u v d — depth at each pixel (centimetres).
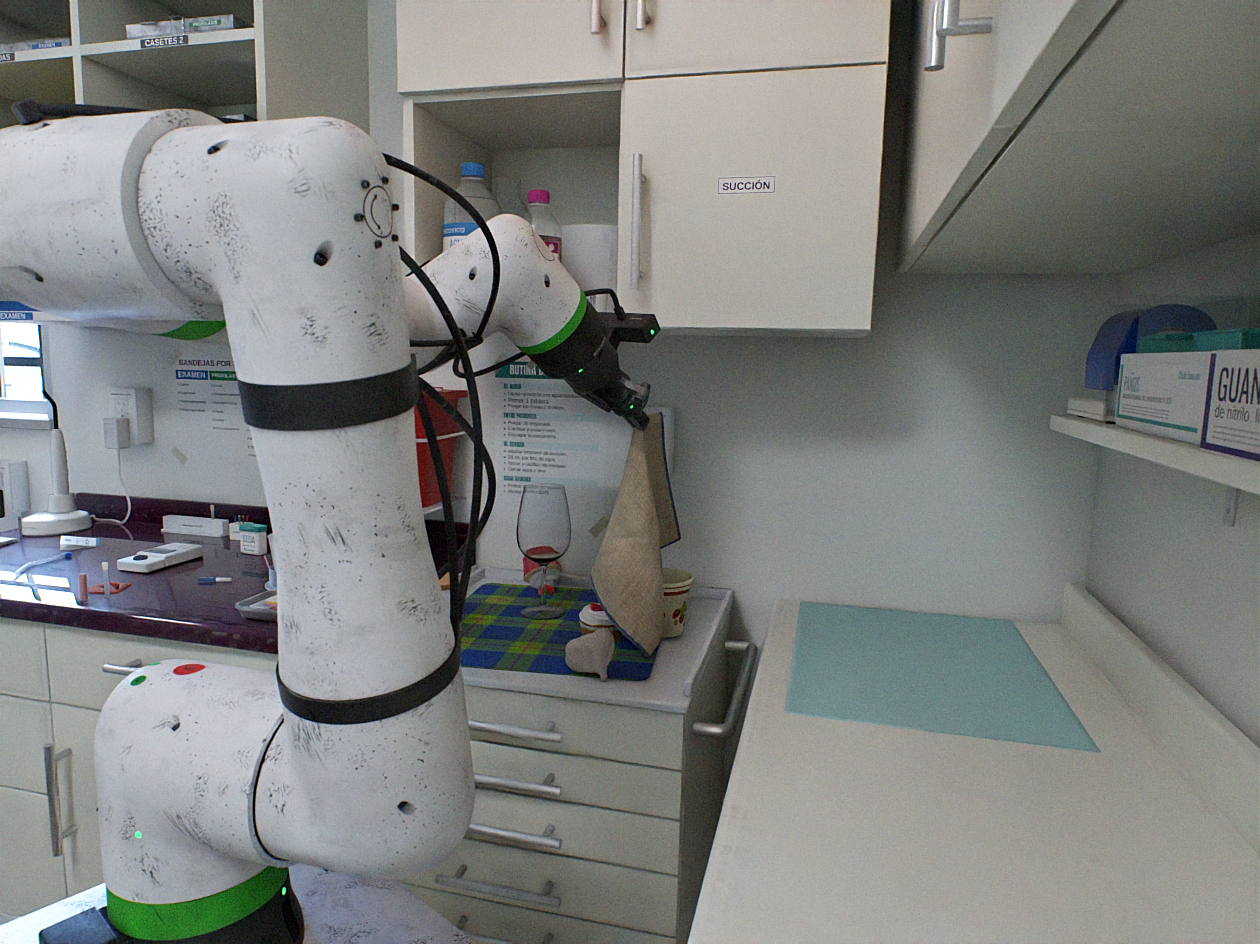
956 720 91.3
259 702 59.7
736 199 103.1
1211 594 85.1
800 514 135.9
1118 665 100.9
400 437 49.9
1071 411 91.5
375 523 49.6
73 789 118.6
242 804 55.8
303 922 70.4
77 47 127.0
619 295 110.3
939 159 73.6
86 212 44.3
